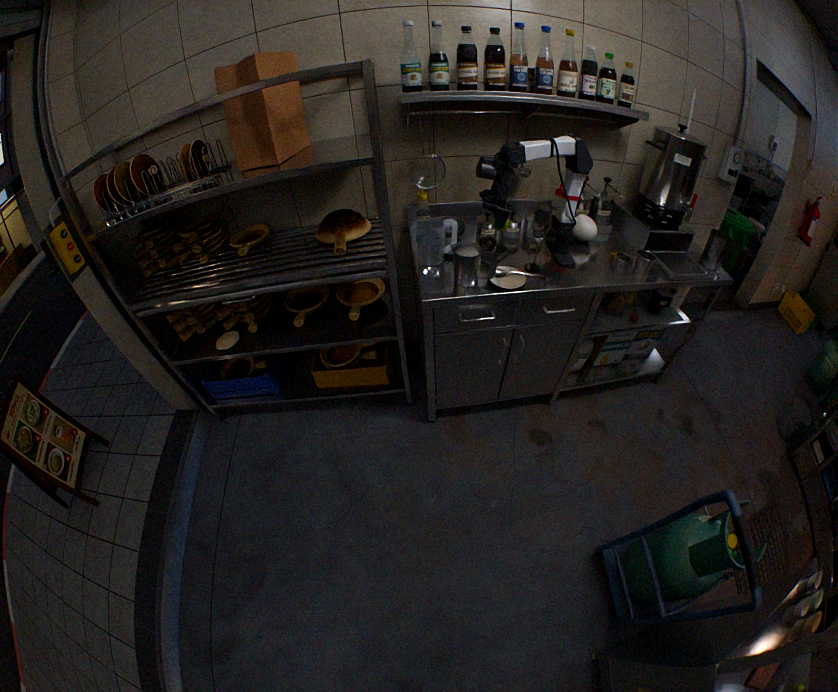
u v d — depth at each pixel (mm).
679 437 1448
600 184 1290
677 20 616
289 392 1645
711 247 1058
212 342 1387
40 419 1049
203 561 1155
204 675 738
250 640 921
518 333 1228
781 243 1525
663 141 902
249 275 1093
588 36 793
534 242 1249
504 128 1102
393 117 1046
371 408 1754
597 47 823
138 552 1124
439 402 1532
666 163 939
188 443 1611
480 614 1023
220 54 745
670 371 1764
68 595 744
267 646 912
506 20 778
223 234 1189
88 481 1364
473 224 1372
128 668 582
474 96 839
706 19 531
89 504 1254
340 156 837
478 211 1357
